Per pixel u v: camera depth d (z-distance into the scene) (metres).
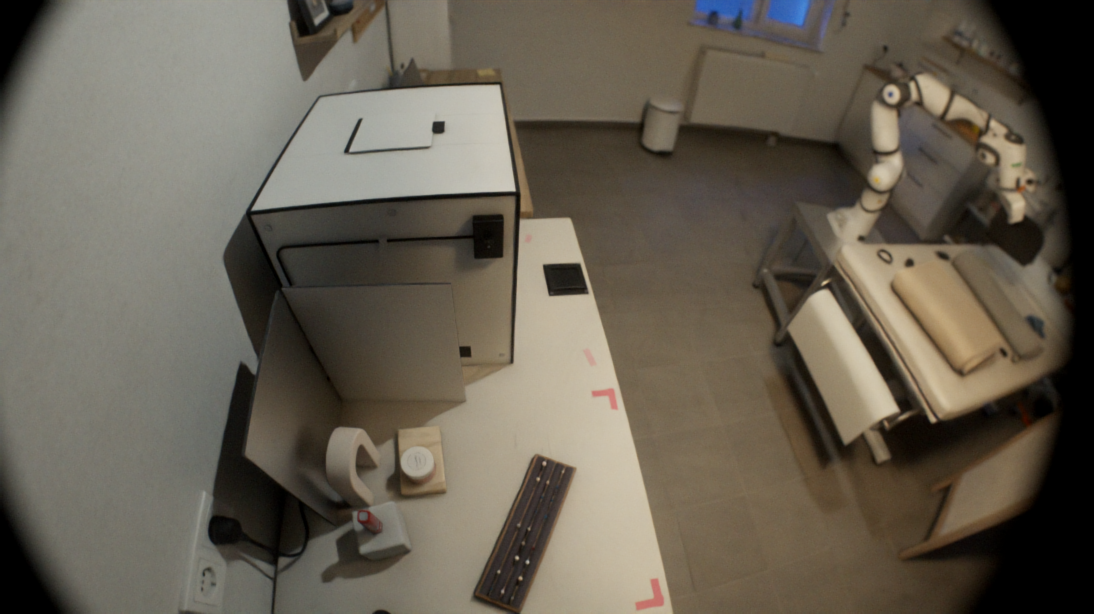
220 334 0.547
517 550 0.611
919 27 2.450
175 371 0.432
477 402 0.807
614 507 0.679
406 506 0.667
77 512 0.247
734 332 1.904
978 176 2.088
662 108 2.693
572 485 0.705
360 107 0.758
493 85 0.832
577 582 0.595
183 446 0.427
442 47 1.936
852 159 3.208
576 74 2.833
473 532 0.645
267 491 0.623
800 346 1.402
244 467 0.565
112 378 0.324
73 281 0.280
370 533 0.571
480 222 0.580
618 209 2.480
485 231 0.592
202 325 0.501
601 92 2.953
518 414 0.794
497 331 0.788
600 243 2.272
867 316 1.240
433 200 0.564
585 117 3.099
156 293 0.407
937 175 2.284
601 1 2.443
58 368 0.255
